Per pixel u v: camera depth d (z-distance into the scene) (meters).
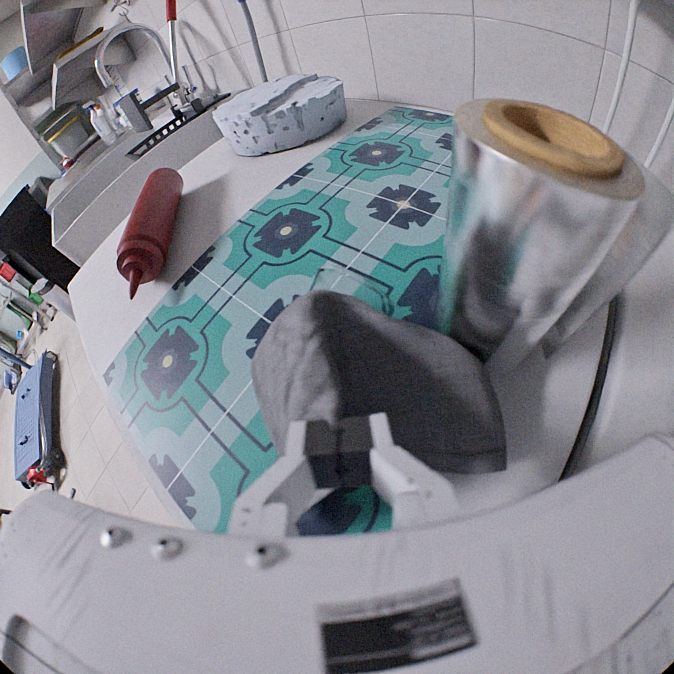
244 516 0.055
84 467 1.064
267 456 0.151
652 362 0.121
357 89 0.418
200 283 0.230
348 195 0.246
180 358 0.196
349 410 0.138
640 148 0.180
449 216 0.095
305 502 0.077
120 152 0.701
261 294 0.208
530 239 0.064
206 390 0.179
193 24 0.386
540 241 0.062
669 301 0.133
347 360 0.131
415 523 0.051
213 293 0.220
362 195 0.242
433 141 0.275
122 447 1.088
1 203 1.112
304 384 0.104
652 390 0.113
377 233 0.215
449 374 0.121
